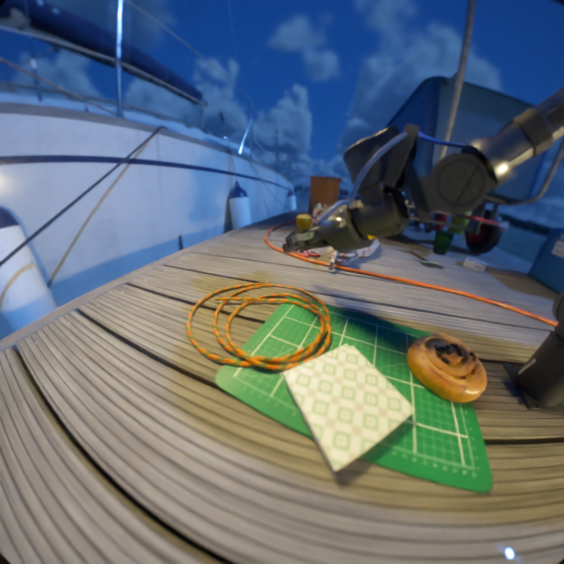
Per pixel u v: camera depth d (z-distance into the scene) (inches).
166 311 11.73
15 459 2.61
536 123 3.02
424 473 4.01
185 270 18.05
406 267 21.48
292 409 6.42
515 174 17.92
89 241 21.45
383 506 3.49
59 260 18.25
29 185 12.35
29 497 2.02
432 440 4.90
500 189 19.77
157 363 7.91
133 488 3.44
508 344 8.87
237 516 3.37
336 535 2.98
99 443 4.25
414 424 5.56
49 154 13.12
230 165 46.63
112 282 14.92
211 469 4.43
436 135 19.65
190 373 7.90
